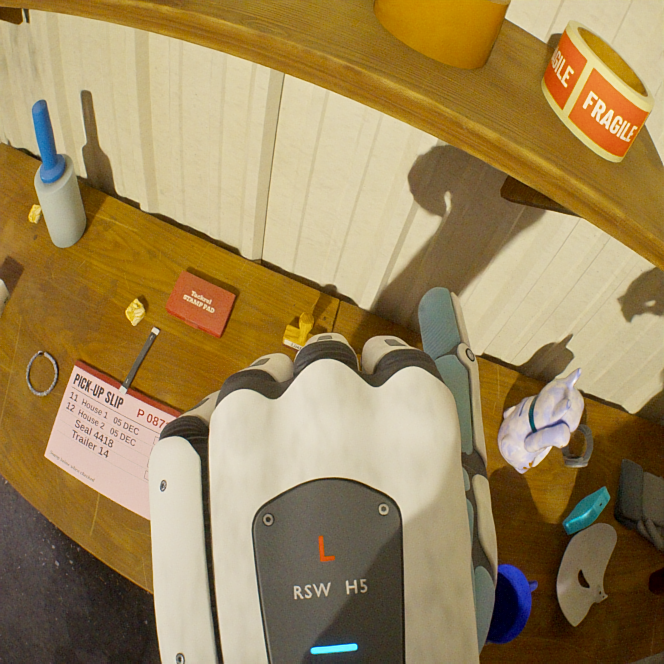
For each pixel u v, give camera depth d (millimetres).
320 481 78
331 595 62
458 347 132
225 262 718
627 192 273
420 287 713
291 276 772
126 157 673
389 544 70
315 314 717
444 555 69
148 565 431
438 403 92
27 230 610
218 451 83
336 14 273
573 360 753
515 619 432
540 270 607
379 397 93
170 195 711
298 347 662
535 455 624
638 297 601
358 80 244
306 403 90
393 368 99
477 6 247
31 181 665
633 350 693
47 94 605
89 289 605
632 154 319
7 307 524
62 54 543
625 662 473
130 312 601
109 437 498
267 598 62
